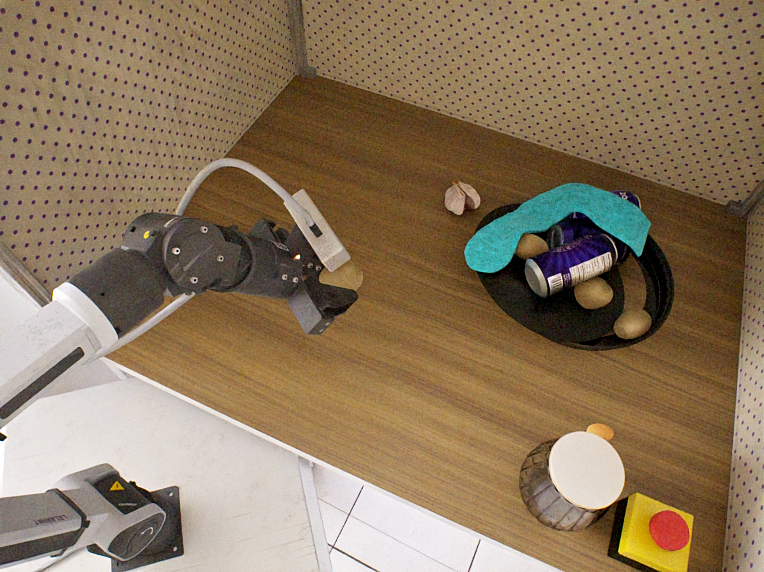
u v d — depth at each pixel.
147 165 0.759
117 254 0.402
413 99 1.022
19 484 0.701
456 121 1.010
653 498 0.644
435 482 0.646
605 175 0.947
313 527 1.153
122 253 0.403
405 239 0.850
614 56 0.799
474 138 0.986
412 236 0.854
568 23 0.789
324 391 0.705
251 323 0.757
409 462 0.658
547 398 0.711
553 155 0.970
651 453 0.675
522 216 0.823
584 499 0.531
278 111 1.007
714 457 0.674
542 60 0.853
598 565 0.601
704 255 0.856
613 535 0.610
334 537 1.269
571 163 0.960
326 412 0.690
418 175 0.928
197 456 0.733
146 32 0.665
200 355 0.727
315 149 0.954
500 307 0.729
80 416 0.756
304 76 1.066
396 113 1.016
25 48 0.523
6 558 0.413
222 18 0.794
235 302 0.775
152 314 0.758
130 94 0.679
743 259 0.854
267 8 0.893
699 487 0.653
